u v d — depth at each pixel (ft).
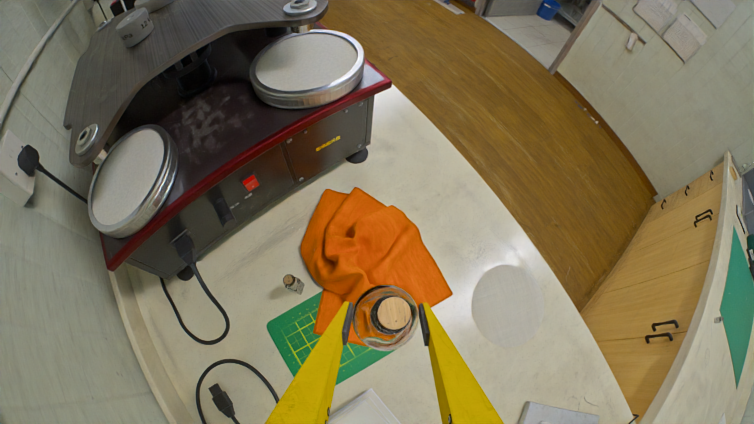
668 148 4.728
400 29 6.326
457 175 1.720
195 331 1.312
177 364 1.245
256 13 0.763
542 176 5.418
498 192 5.164
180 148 0.950
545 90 6.294
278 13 0.766
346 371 1.355
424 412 1.344
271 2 0.791
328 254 1.390
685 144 4.197
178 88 1.009
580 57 5.464
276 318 1.384
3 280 0.332
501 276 1.570
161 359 1.235
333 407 1.306
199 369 1.261
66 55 0.866
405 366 1.400
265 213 1.529
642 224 5.467
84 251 0.985
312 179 1.612
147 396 0.989
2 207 0.362
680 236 3.382
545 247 4.982
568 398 1.423
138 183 0.815
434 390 1.380
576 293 4.816
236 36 1.168
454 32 6.558
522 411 1.384
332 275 1.347
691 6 1.890
